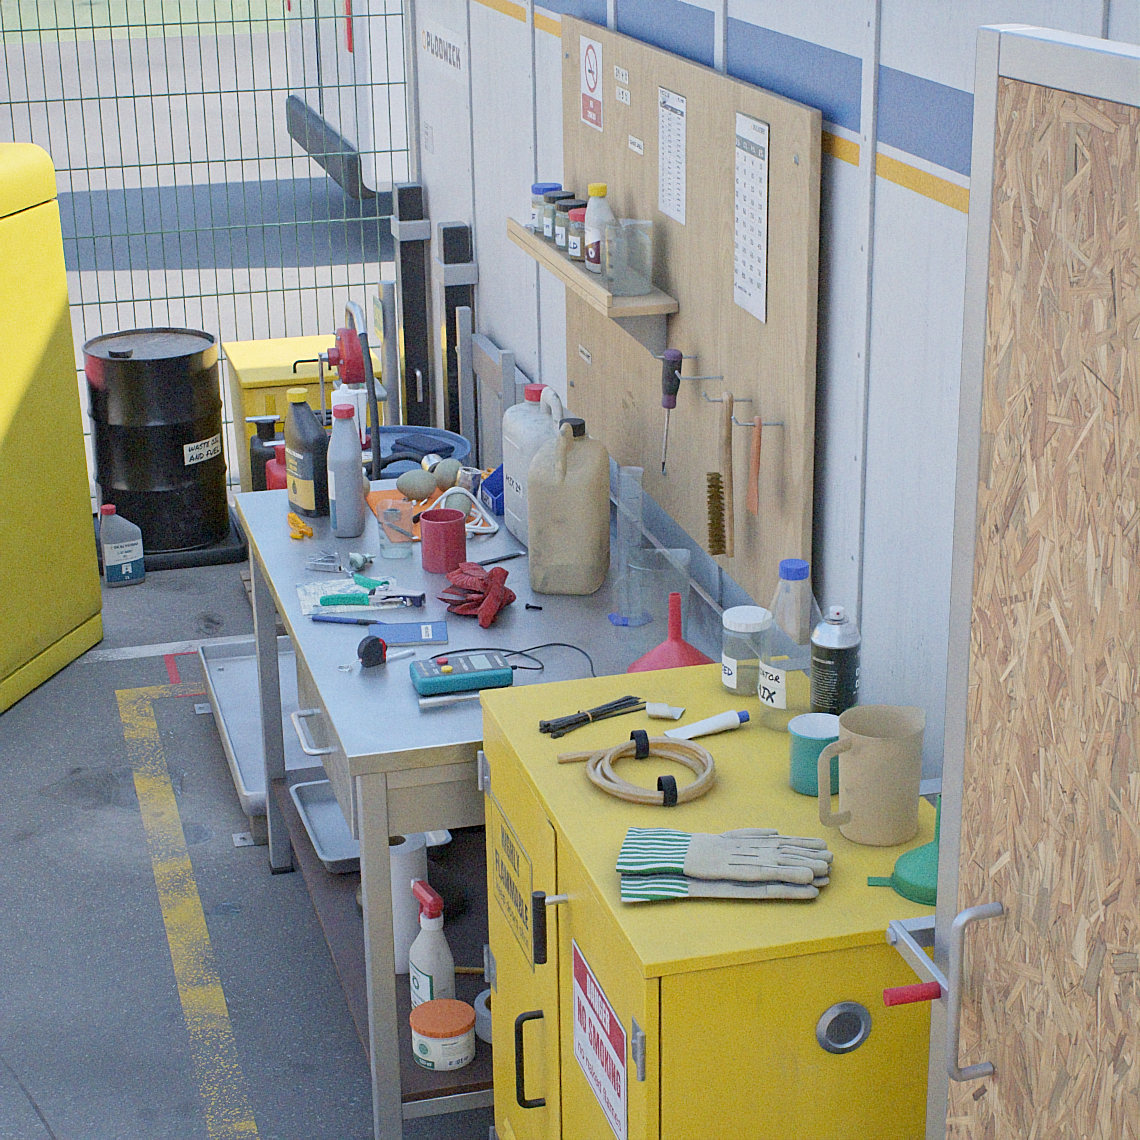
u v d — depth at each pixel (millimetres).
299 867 4801
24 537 5616
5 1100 3984
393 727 3436
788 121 3259
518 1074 3131
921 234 2945
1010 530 2109
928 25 2857
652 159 3919
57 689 5737
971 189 2088
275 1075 4047
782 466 3438
